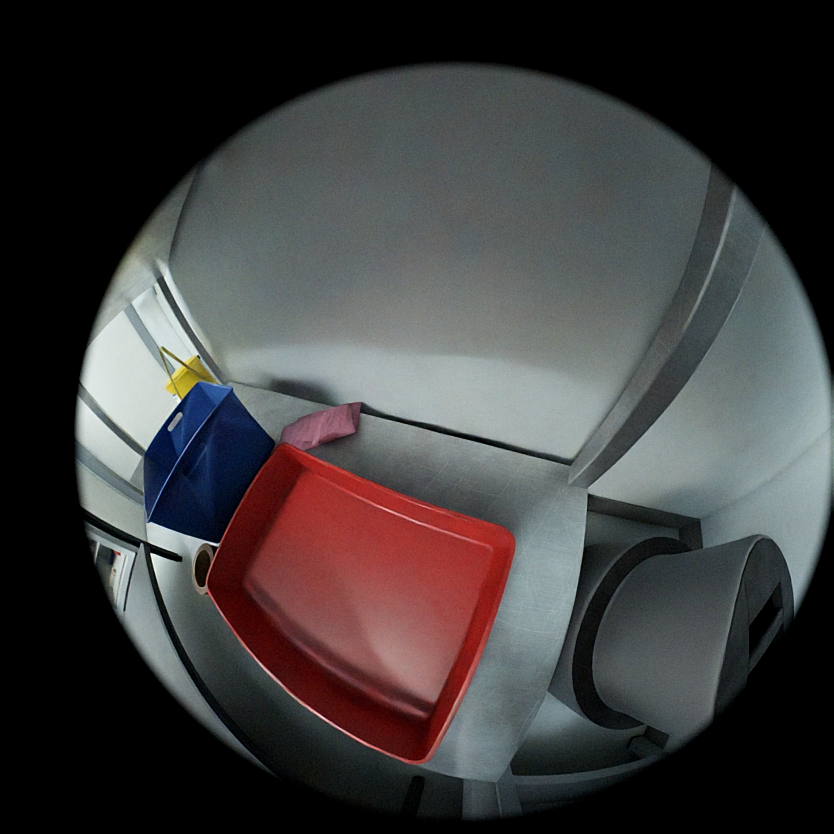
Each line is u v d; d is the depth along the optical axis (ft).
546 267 0.477
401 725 0.317
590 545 1.432
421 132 0.176
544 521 0.878
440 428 1.396
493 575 0.680
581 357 0.678
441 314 0.741
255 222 0.394
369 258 0.592
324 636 0.568
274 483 0.913
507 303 0.625
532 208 0.340
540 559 0.779
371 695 0.422
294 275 0.686
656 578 0.555
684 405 0.582
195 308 1.006
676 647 0.229
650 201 0.168
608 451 0.687
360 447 1.171
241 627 0.394
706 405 0.513
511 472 1.038
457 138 0.191
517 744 0.257
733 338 0.275
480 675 0.502
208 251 0.459
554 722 0.562
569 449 1.116
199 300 0.892
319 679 0.402
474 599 0.698
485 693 0.447
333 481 1.013
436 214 0.422
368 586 0.728
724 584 0.216
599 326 0.555
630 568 0.774
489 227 0.426
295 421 1.347
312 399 1.724
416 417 1.386
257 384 1.990
